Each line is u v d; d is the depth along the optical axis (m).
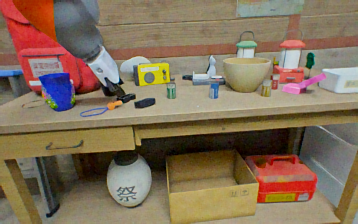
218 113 0.659
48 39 0.793
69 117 0.657
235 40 1.140
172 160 1.178
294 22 1.123
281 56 0.905
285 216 0.999
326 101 0.689
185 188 1.194
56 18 0.453
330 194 1.195
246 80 0.760
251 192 0.947
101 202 1.130
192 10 1.065
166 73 0.991
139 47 1.117
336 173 1.145
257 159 1.101
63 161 1.360
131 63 0.990
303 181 1.008
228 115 0.665
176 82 1.015
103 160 1.380
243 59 0.888
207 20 1.090
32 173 1.179
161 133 0.712
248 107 0.670
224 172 1.261
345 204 0.934
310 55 0.932
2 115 0.698
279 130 1.387
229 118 0.709
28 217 0.806
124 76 1.173
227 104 0.704
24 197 0.785
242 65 0.733
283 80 0.907
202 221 0.986
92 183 1.275
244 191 0.940
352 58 1.233
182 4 1.051
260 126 0.730
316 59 1.218
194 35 1.114
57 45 0.805
